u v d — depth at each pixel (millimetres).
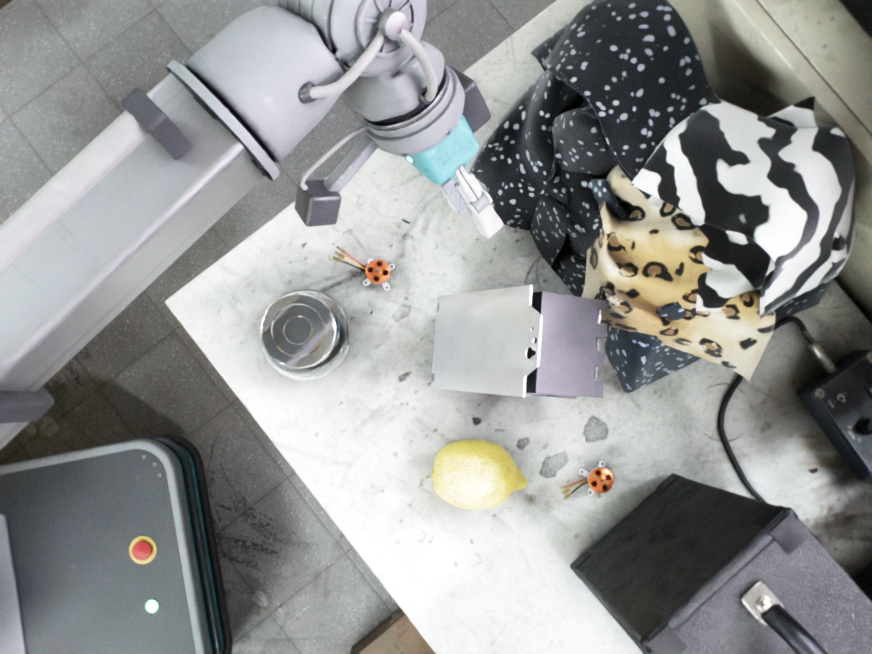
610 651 860
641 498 875
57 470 1386
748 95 826
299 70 419
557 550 869
